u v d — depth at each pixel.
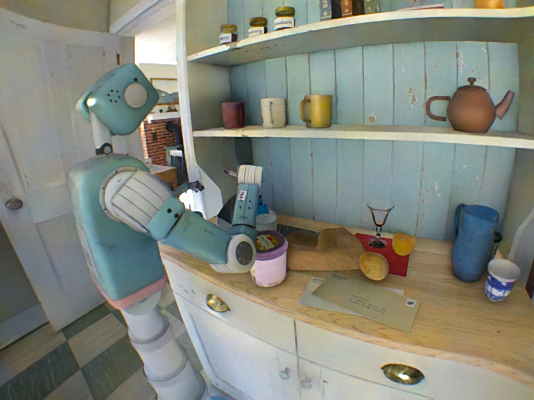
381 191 0.808
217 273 0.642
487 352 0.330
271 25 0.856
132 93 0.390
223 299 0.655
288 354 0.584
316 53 0.804
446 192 0.706
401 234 0.681
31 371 0.986
